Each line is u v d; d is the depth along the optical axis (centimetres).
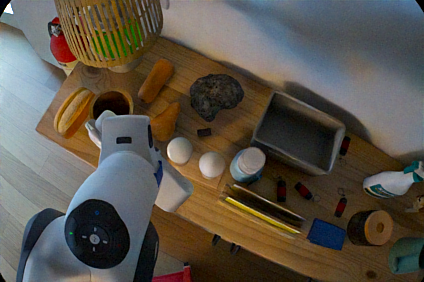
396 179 69.8
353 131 87.6
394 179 70.4
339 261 78.0
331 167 74.4
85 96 79.9
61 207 158.5
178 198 48.7
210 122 85.4
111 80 86.3
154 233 36.8
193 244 160.1
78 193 29.6
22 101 172.3
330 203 82.2
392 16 44.3
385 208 83.0
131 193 31.2
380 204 83.2
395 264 66.6
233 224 78.7
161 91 86.6
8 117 168.7
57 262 32.3
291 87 84.1
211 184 79.8
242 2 62.7
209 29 77.6
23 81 175.9
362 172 85.3
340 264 77.8
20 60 179.7
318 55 66.5
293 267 76.9
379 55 55.5
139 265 33.3
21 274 27.4
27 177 160.7
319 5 52.9
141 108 84.8
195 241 160.6
